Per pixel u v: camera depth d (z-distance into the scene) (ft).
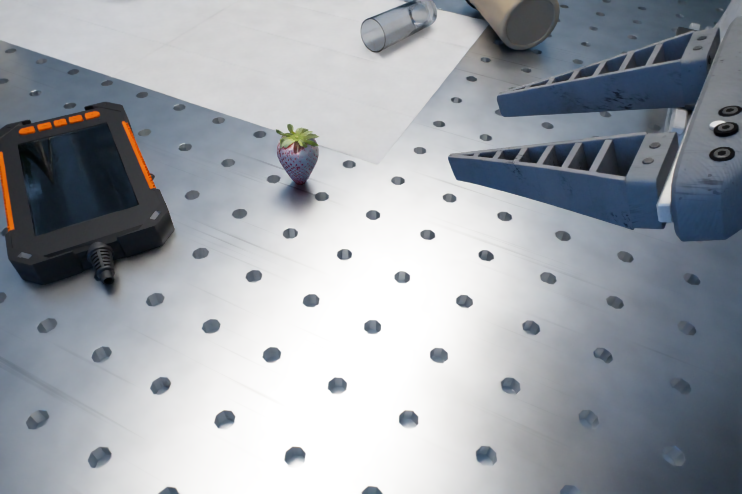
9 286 1.295
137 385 1.126
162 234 1.386
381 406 1.108
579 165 0.869
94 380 1.131
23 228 1.330
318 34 2.243
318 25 2.301
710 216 0.686
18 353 1.170
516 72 2.072
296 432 1.066
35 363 1.155
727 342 1.241
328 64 2.073
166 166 1.623
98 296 1.282
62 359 1.163
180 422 1.073
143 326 1.227
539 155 0.934
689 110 1.766
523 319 1.270
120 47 2.121
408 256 1.398
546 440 1.068
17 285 1.298
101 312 1.250
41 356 1.167
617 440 1.072
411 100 1.913
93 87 1.916
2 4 2.359
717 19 2.458
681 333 1.254
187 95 1.895
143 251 1.381
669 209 0.716
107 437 1.048
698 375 1.179
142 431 1.058
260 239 1.425
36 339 1.196
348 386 1.138
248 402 1.106
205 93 1.907
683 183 0.685
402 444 1.055
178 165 1.628
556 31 2.327
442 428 1.079
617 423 1.097
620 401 1.131
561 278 1.360
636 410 1.118
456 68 2.081
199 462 1.020
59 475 0.996
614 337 1.242
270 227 1.457
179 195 1.536
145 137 1.721
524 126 1.822
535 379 1.161
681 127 1.667
